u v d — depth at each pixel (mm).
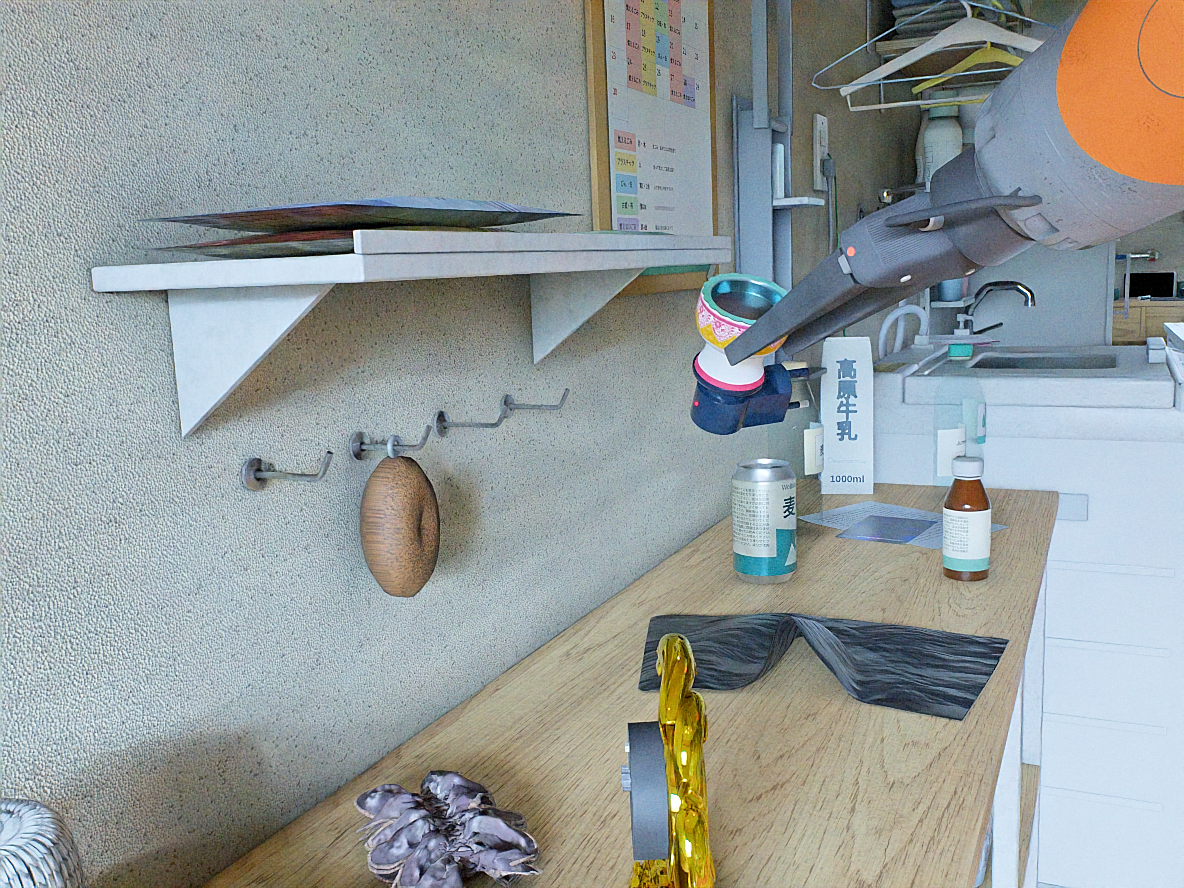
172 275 512
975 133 556
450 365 832
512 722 815
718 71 1358
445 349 825
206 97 601
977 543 1105
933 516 1390
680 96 1220
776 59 1583
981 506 1101
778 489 1111
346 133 710
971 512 1100
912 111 2624
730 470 1457
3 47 491
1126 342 4357
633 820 483
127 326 558
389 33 748
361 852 641
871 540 1287
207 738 618
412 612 798
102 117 540
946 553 1124
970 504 1100
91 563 543
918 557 1211
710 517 1390
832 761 732
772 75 1567
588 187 1037
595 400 1068
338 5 699
